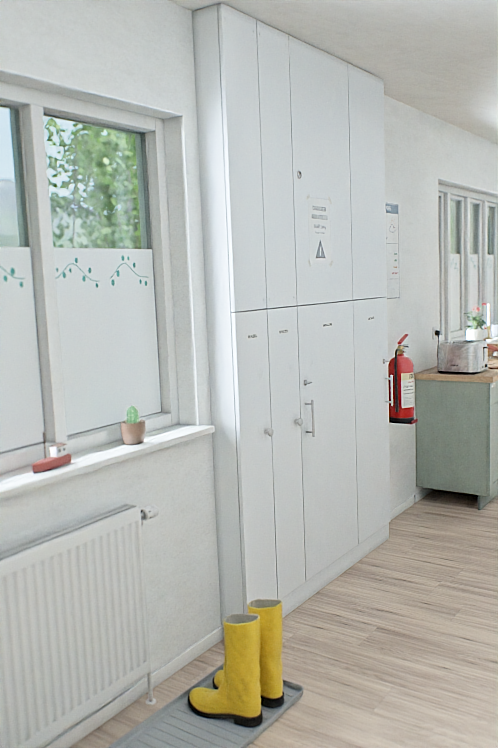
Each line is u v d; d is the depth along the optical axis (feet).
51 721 7.208
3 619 6.691
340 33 10.081
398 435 14.821
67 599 7.315
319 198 10.875
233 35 8.975
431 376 15.132
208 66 8.971
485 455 14.735
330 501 11.547
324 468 11.340
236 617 8.147
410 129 14.698
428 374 15.164
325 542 11.465
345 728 7.938
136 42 8.252
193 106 9.116
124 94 8.131
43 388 7.934
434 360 16.315
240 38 9.096
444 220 17.589
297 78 10.233
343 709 8.288
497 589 11.234
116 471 8.265
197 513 9.512
